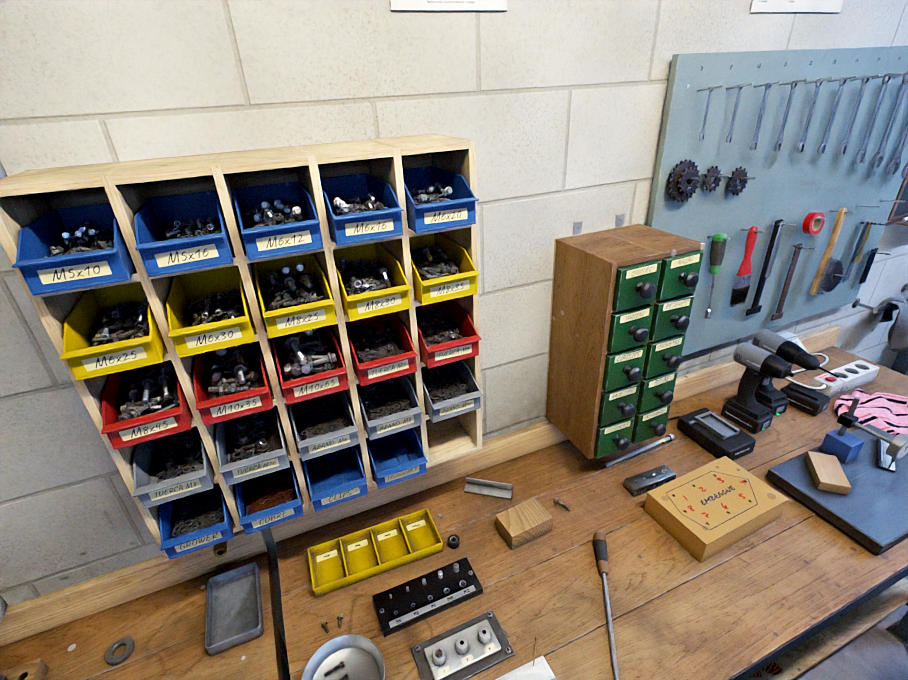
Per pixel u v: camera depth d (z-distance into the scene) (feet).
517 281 3.515
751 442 4.091
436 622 2.987
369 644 2.791
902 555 3.235
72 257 1.790
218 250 2.024
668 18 3.094
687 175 3.473
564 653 2.788
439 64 2.661
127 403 2.322
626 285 3.031
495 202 3.166
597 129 3.237
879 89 4.041
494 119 2.921
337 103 2.542
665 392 3.571
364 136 2.667
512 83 2.871
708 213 3.863
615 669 2.670
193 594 3.309
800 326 5.335
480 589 3.109
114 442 2.209
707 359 4.895
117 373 2.485
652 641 2.823
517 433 4.162
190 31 2.178
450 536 3.498
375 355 2.683
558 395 3.953
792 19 3.490
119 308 2.392
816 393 4.604
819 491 3.592
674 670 2.679
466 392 3.038
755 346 4.297
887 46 3.862
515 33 2.753
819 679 5.173
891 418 4.407
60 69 2.061
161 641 3.031
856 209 4.645
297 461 2.756
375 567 3.252
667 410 3.811
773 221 4.227
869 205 4.702
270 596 3.270
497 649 2.788
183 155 2.369
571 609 3.017
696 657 2.733
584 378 3.541
